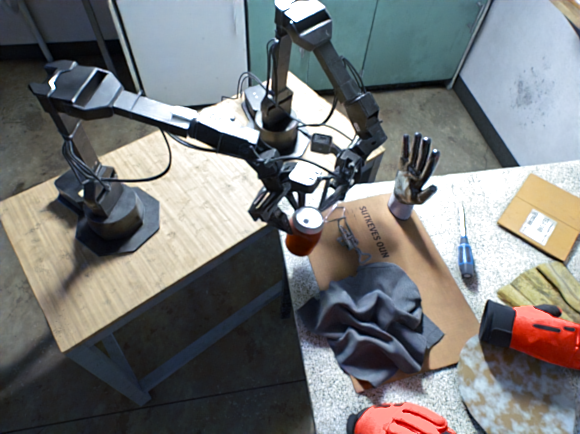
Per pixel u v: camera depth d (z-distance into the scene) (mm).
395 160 2100
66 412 1375
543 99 1783
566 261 930
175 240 1015
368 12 1954
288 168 812
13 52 2440
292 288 868
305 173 697
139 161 1164
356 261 906
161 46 1922
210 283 1664
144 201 1071
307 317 819
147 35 1867
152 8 1773
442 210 1003
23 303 1591
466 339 812
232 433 1353
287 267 897
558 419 730
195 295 1631
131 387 1210
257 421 1376
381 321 798
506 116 2025
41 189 1094
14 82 2358
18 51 2440
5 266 1680
